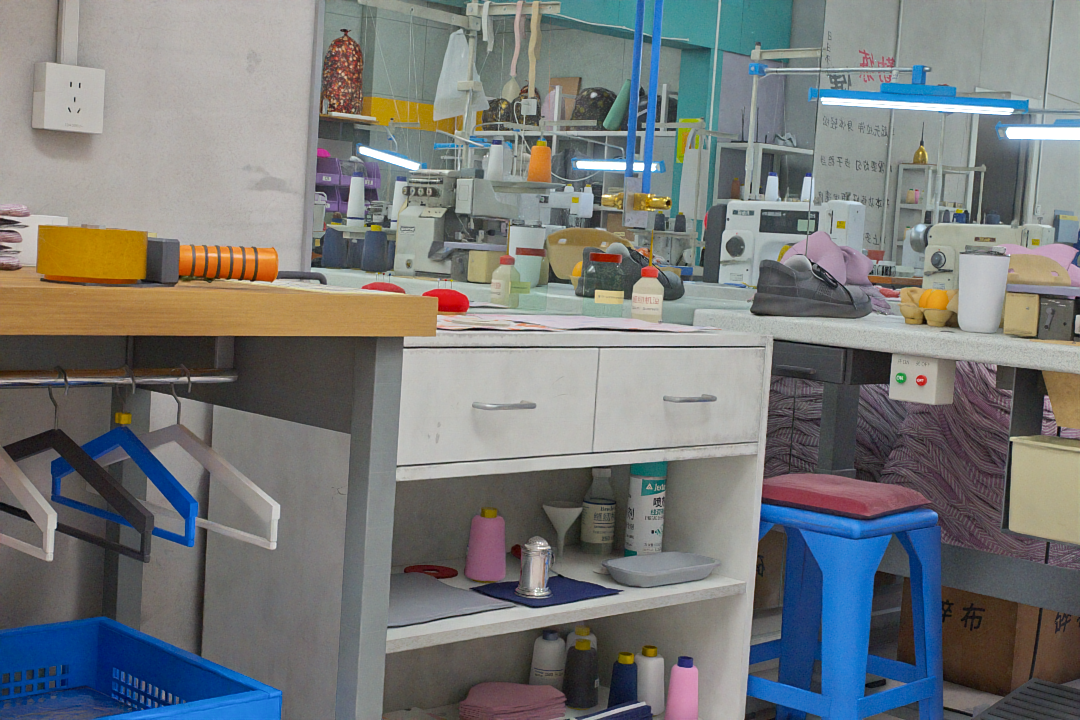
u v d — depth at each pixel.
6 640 2.120
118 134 2.273
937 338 2.677
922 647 2.860
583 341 2.364
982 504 3.296
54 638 2.167
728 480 2.722
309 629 2.220
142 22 2.282
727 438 2.617
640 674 2.749
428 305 1.859
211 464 1.910
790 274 2.936
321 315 1.756
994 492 3.277
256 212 2.445
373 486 1.855
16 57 2.159
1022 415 2.638
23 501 1.726
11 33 2.151
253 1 2.404
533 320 2.586
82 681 2.203
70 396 2.263
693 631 2.780
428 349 2.162
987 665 3.357
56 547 2.272
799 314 2.955
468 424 2.225
